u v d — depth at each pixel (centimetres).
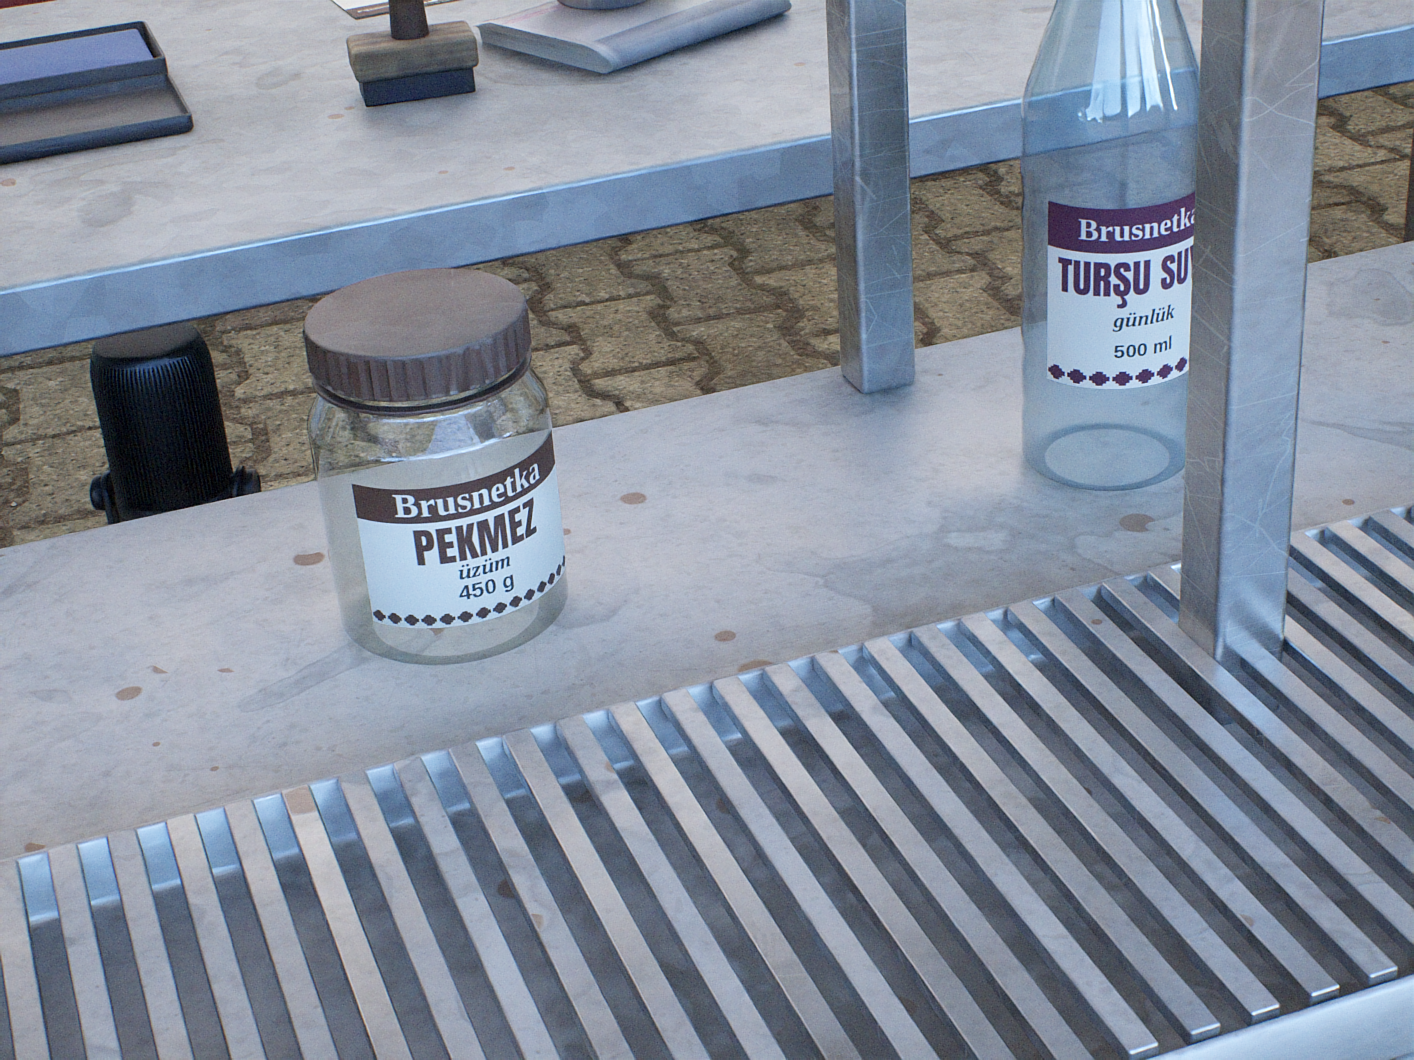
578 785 71.7
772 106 103.6
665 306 302.6
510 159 99.7
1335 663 70.4
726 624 80.1
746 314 298.5
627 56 108.9
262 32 119.2
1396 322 98.2
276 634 81.5
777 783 67.4
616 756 72.0
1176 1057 56.1
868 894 62.0
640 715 70.4
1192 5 112.8
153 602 84.1
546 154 100.0
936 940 64.1
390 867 64.5
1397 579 74.6
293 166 100.8
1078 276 82.4
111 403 116.8
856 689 70.9
